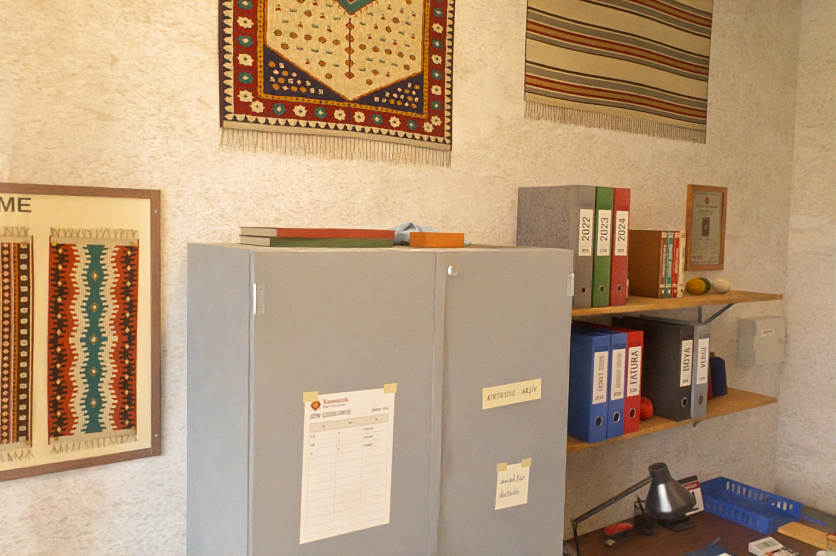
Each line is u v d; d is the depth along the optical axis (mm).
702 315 2842
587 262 2011
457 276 1545
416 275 1481
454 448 1573
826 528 2579
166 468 1632
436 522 1550
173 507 1647
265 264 1284
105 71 1501
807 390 3137
